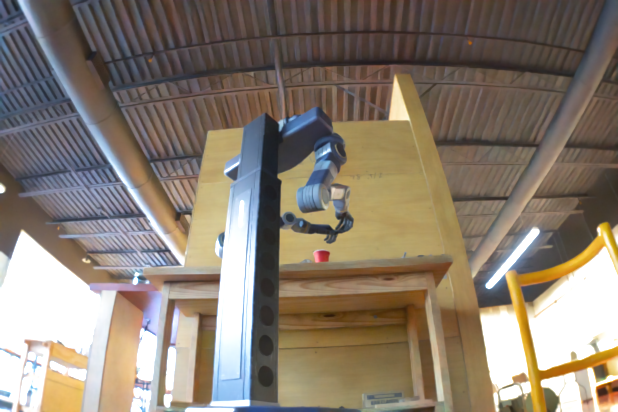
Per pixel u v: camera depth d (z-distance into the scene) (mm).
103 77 3405
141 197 4925
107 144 4007
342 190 1437
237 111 5008
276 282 1130
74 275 7846
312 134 1444
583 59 3229
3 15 3215
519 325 2038
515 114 5027
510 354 8517
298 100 4926
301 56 4322
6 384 8263
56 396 3057
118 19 3638
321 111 1407
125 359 2272
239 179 1336
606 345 5421
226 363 978
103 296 2245
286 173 2706
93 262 8725
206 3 3633
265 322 1026
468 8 3649
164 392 1470
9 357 5034
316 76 4588
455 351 1940
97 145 5429
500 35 3875
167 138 5375
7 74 3960
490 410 1723
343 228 1701
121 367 2202
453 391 1818
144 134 5268
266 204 1229
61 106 4642
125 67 4218
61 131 5065
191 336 1989
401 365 1927
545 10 3500
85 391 1897
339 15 3838
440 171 2625
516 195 5332
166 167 5995
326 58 4352
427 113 5064
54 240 7149
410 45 4150
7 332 8774
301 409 818
